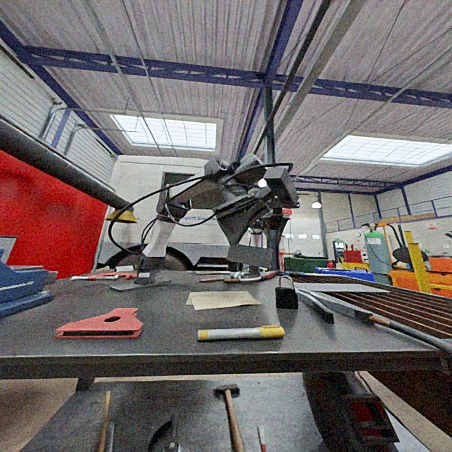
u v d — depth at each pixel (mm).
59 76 4985
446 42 3954
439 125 6391
